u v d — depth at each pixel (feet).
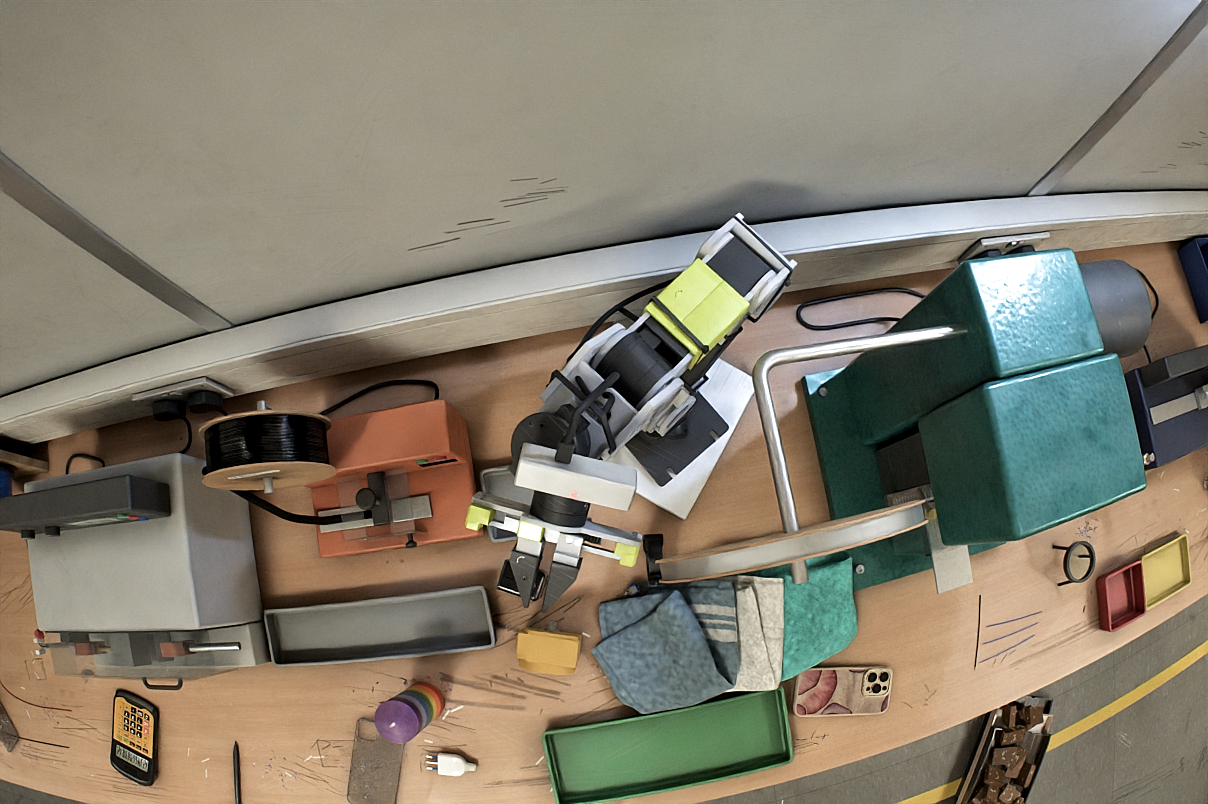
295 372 3.140
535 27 1.556
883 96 2.047
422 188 2.193
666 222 2.789
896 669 3.065
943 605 3.126
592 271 2.859
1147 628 3.010
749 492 3.283
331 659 3.103
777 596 2.909
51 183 1.511
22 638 3.117
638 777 2.980
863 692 3.003
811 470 3.298
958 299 2.078
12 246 1.700
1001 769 5.128
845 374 3.285
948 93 2.040
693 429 3.265
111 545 2.586
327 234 2.332
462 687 3.104
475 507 2.161
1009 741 5.110
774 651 2.854
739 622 2.943
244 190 1.925
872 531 1.519
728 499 3.279
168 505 2.599
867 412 3.078
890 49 1.790
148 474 2.657
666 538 3.246
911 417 2.612
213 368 2.842
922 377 2.455
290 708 3.074
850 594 3.037
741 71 1.860
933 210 2.904
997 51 1.789
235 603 2.889
